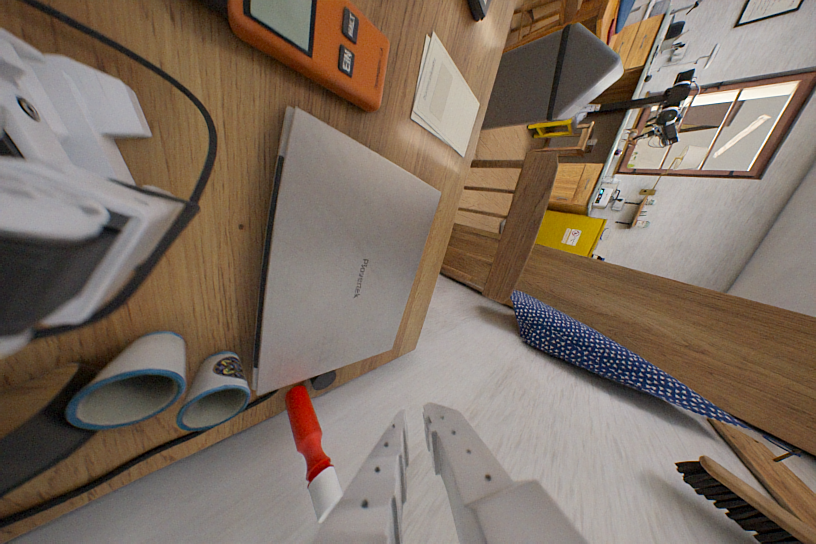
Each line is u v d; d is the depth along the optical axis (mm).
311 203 178
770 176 1400
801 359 445
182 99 114
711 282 1638
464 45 255
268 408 245
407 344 449
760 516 234
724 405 534
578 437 362
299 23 122
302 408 236
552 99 870
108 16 87
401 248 288
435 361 498
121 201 59
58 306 50
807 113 1270
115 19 88
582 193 1879
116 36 90
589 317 795
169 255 136
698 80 1648
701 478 273
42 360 109
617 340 727
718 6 1532
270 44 120
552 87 849
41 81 74
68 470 131
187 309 154
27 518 123
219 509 178
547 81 854
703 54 1615
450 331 668
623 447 359
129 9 90
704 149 1449
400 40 195
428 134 271
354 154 189
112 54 92
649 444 377
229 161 142
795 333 452
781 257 1231
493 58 306
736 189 1526
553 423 384
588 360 560
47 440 89
